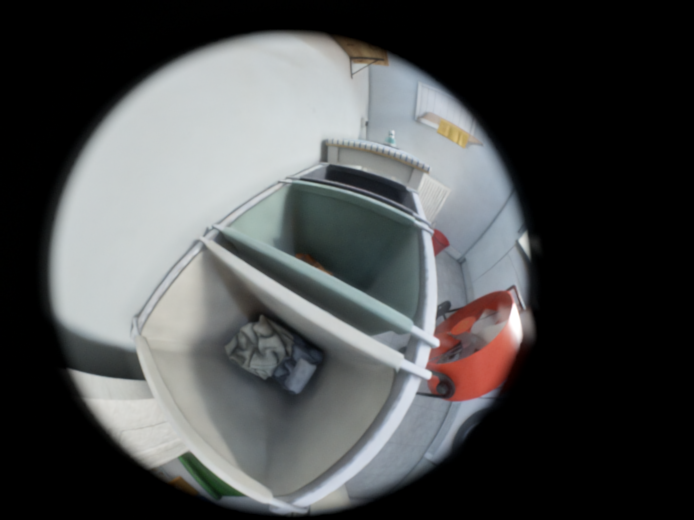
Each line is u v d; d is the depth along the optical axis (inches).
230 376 9.32
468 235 22.19
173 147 3.56
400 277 6.81
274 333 13.31
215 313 10.50
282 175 12.53
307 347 15.64
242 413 5.49
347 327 3.70
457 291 26.39
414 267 5.32
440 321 23.97
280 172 12.04
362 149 11.59
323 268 17.08
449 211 25.66
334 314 6.57
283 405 9.28
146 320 5.14
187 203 6.57
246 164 8.51
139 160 2.37
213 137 5.04
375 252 11.06
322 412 5.17
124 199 2.78
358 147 11.68
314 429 4.09
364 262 12.98
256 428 4.64
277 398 10.19
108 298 3.21
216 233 8.01
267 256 5.81
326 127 12.56
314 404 7.08
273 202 10.46
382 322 3.88
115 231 2.97
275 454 2.84
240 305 13.46
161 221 5.55
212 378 7.24
